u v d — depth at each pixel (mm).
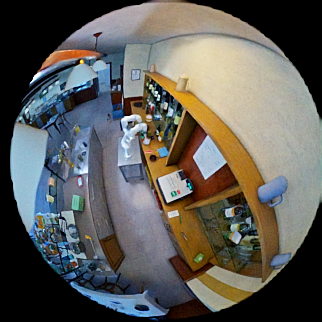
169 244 1573
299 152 154
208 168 924
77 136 1468
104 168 2174
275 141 312
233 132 599
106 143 2576
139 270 1080
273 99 233
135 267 1109
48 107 1841
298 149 159
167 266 1248
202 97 765
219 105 635
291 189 208
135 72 1808
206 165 944
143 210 1889
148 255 1352
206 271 643
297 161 173
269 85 210
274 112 264
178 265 1032
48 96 1462
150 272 1095
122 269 992
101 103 3758
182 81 709
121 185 2069
